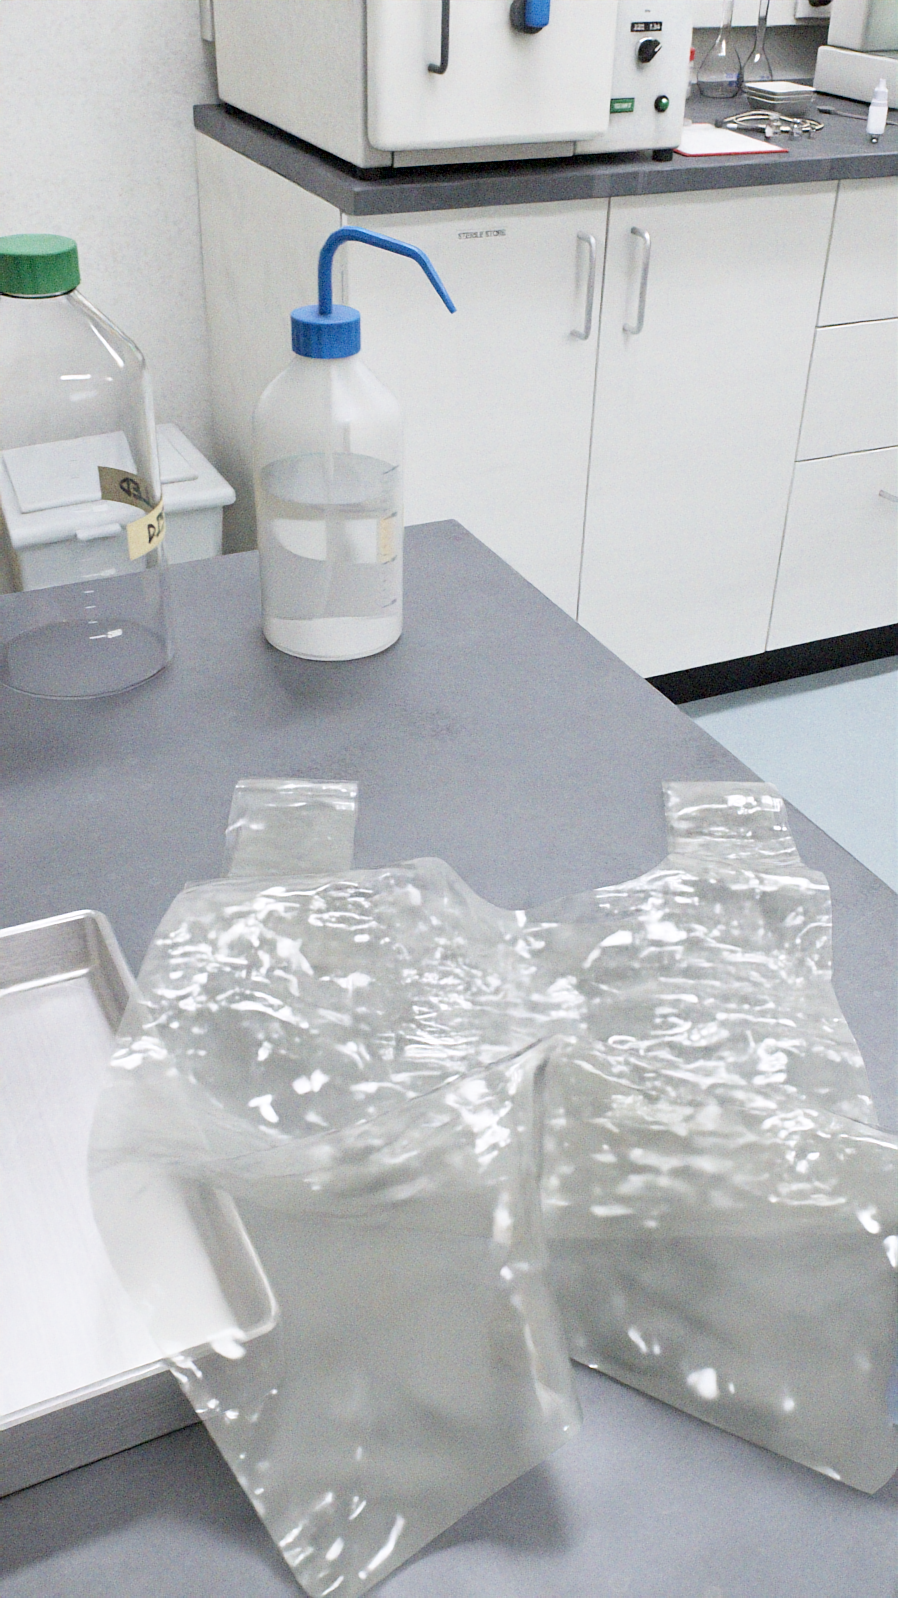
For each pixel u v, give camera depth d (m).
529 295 1.978
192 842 0.630
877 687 2.648
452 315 1.945
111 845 0.627
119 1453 0.394
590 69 1.803
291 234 2.000
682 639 2.409
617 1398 0.411
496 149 1.856
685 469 2.236
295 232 1.984
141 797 0.658
